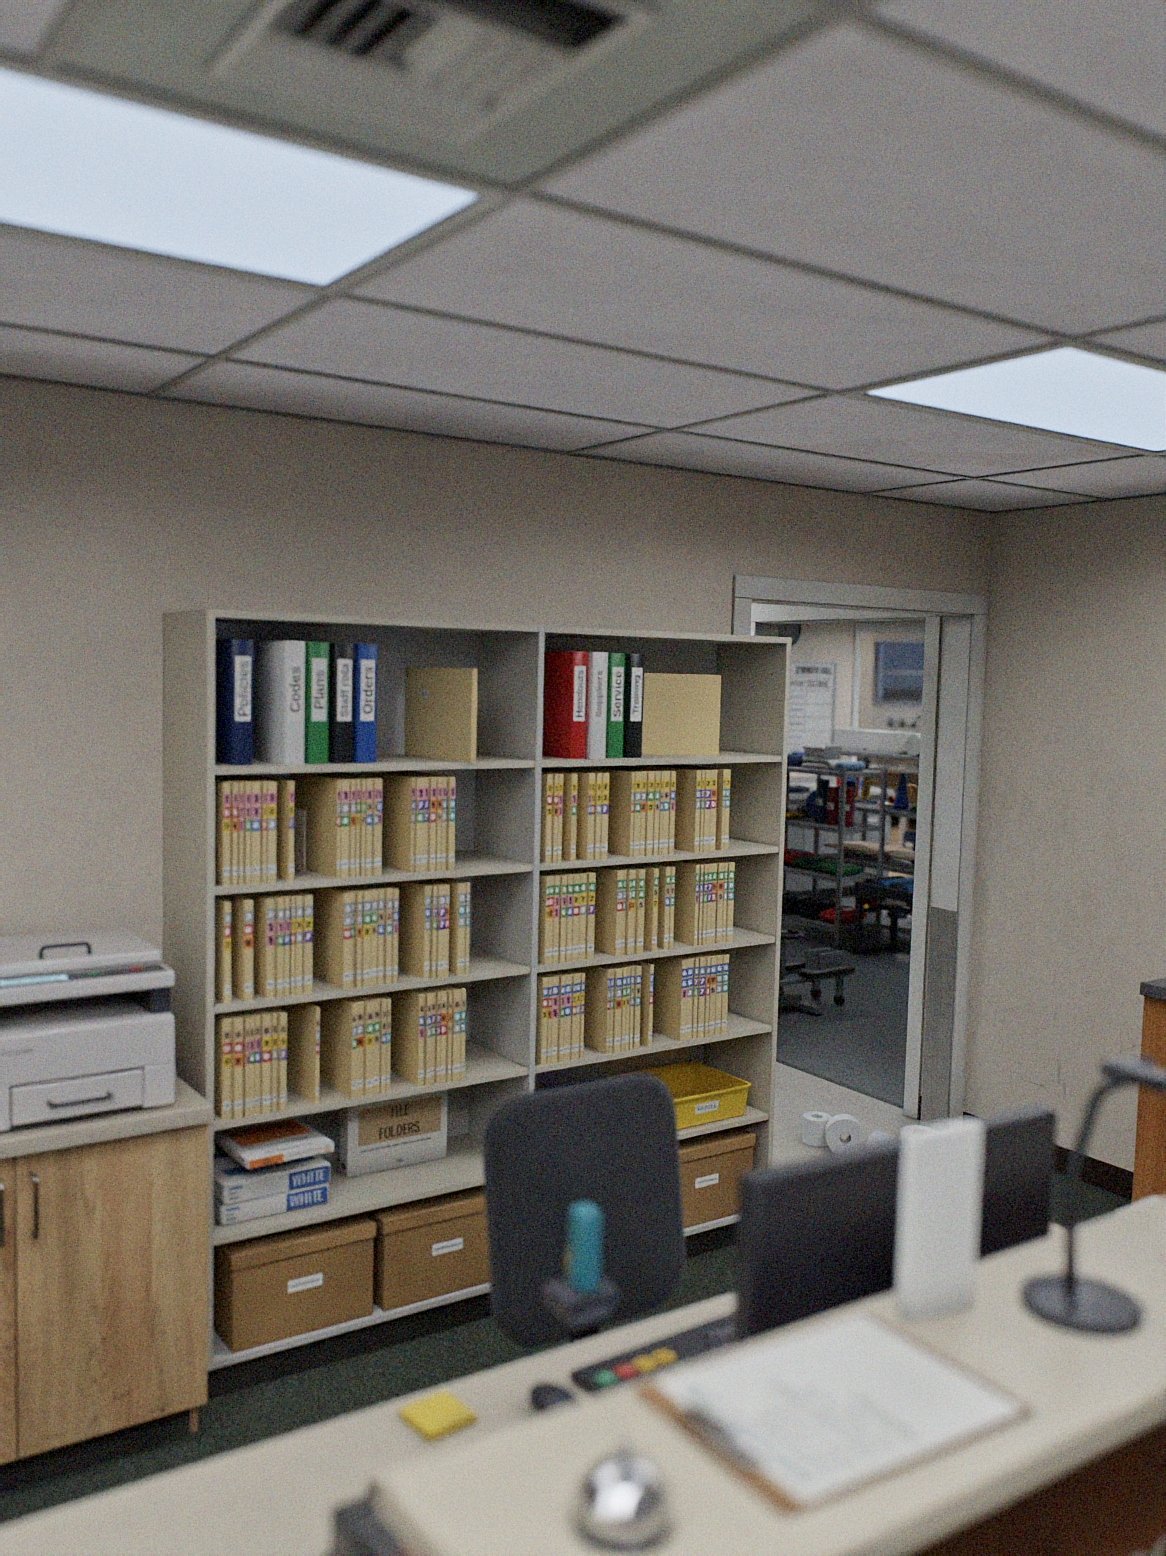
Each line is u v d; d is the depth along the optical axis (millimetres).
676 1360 1933
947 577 4859
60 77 1456
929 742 5236
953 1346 1386
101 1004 2956
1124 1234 1681
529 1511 1096
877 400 3015
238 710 3066
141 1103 2851
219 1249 3210
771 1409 1250
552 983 3607
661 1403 1257
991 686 4998
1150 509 4440
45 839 3143
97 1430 2843
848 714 11363
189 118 1552
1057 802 4769
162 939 3320
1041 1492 1549
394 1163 3575
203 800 3031
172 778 3221
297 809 3288
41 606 3096
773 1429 1216
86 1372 2819
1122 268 2045
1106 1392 1303
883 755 8943
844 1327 1412
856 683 11369
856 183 1723
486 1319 3605
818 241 1955
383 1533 1360
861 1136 4894
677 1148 2522
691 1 1267
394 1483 1129
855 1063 6104
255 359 2798
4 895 3101
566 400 3135
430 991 3413
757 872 4113
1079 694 4683
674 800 3791
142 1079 2859
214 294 2310
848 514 4550
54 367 2919
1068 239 1918
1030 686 4853
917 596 4756
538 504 3842
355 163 1678
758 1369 1321
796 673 10948
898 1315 1443
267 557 3396
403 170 1698
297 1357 3303
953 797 5035
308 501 3446
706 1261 3996
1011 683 4922
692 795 3849
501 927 3676
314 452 3445
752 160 1656
